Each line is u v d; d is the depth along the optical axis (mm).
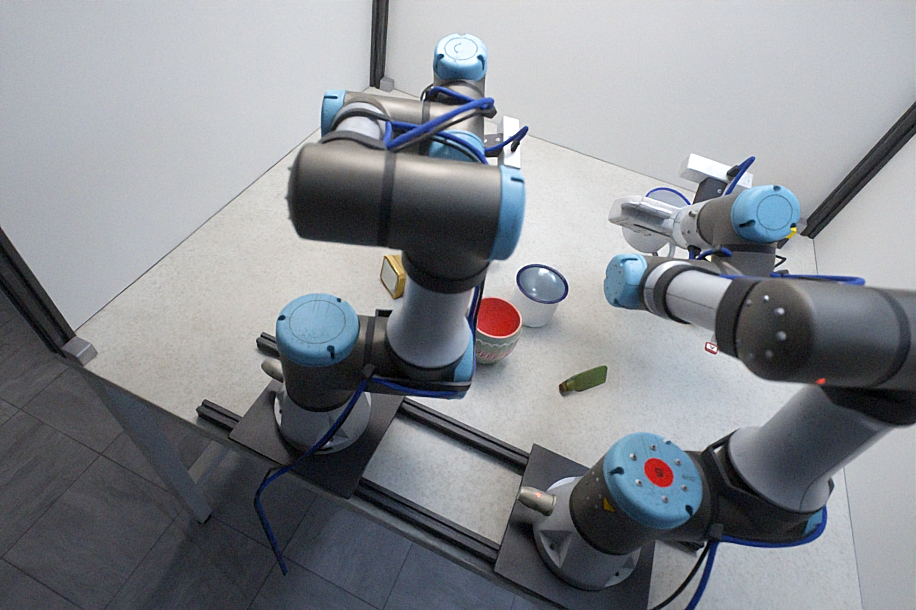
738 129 1090
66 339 722
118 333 766
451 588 1337
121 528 1327
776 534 493
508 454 699
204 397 717
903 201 902
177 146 805
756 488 468
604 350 867
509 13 1116
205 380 735
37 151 603
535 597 608
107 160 696
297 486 1455
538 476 678
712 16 975
